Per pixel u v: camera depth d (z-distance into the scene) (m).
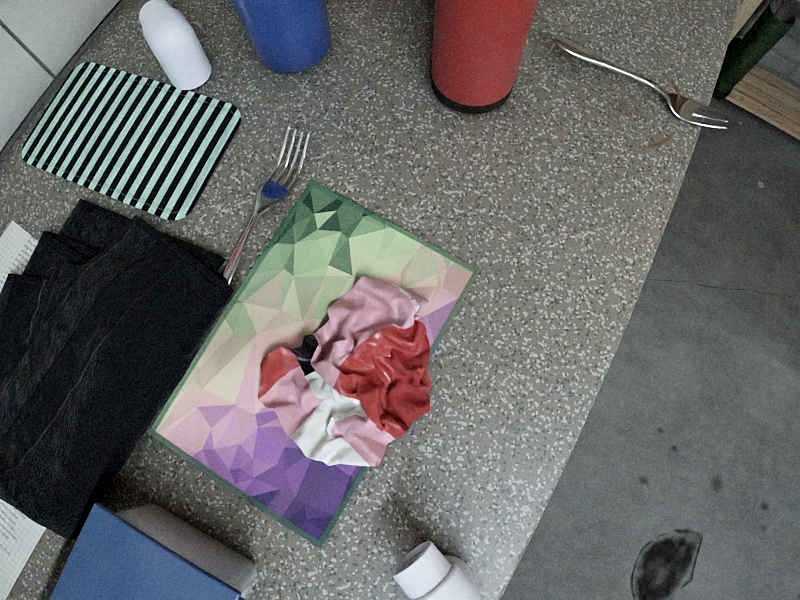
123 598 0.274
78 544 0.281
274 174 0.411
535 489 0.353
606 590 1.146
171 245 0.382
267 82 0.435
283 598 0.336
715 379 1.266
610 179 0.410
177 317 0.364
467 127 0.422
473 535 0.346
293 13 0.366
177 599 0.274
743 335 1.293
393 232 0.397
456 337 0.379
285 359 0.369
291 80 0.435
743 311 1.309
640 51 0.442
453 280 0.388
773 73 1.422
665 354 1.283
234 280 0.391
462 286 0.386
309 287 0.387
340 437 0.356
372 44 0.444
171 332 0.361
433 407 0.367
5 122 0.410
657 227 0.400
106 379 0.335
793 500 1.185
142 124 0.424
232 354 0.375
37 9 0.382
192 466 0.358
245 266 0.394
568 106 0.427
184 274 0.374
